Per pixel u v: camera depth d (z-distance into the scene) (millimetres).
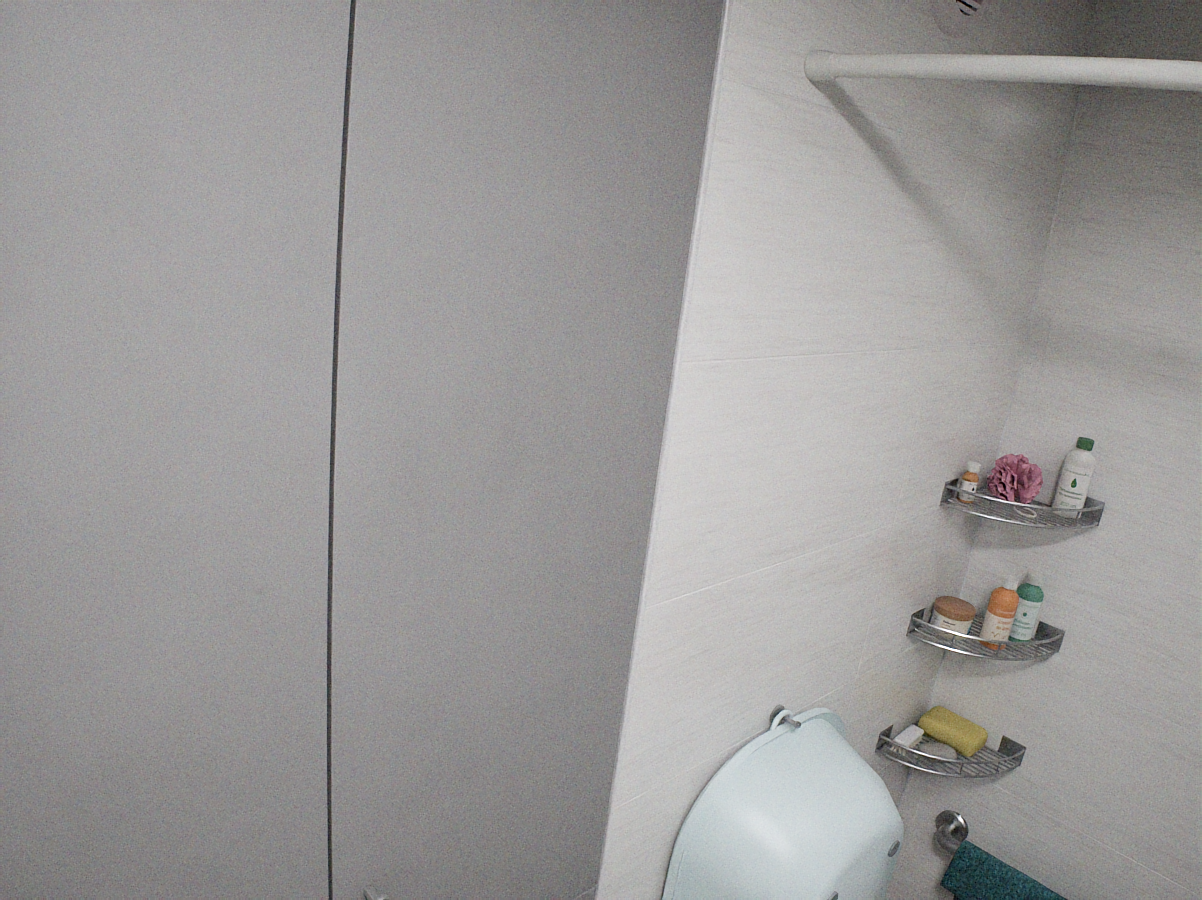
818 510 1262
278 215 612
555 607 939
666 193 866
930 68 846
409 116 657
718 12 839
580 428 884
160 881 703
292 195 615
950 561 1683
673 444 991
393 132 652
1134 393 1484
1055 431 1598
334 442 701
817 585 1330
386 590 779
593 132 781
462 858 960
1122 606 1539
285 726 747
